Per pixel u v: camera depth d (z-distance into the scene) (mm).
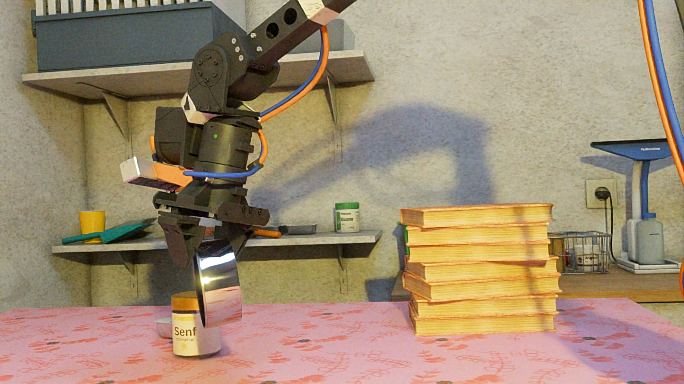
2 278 1552
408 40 1826
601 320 980
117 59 1596
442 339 901
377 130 1837
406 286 1038
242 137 714
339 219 1748
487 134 1795
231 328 1039
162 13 1580
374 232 1720
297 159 1869
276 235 1640
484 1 1797
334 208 1854
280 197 1876
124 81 1686
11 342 1004
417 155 1822
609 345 828
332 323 1045
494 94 1793
